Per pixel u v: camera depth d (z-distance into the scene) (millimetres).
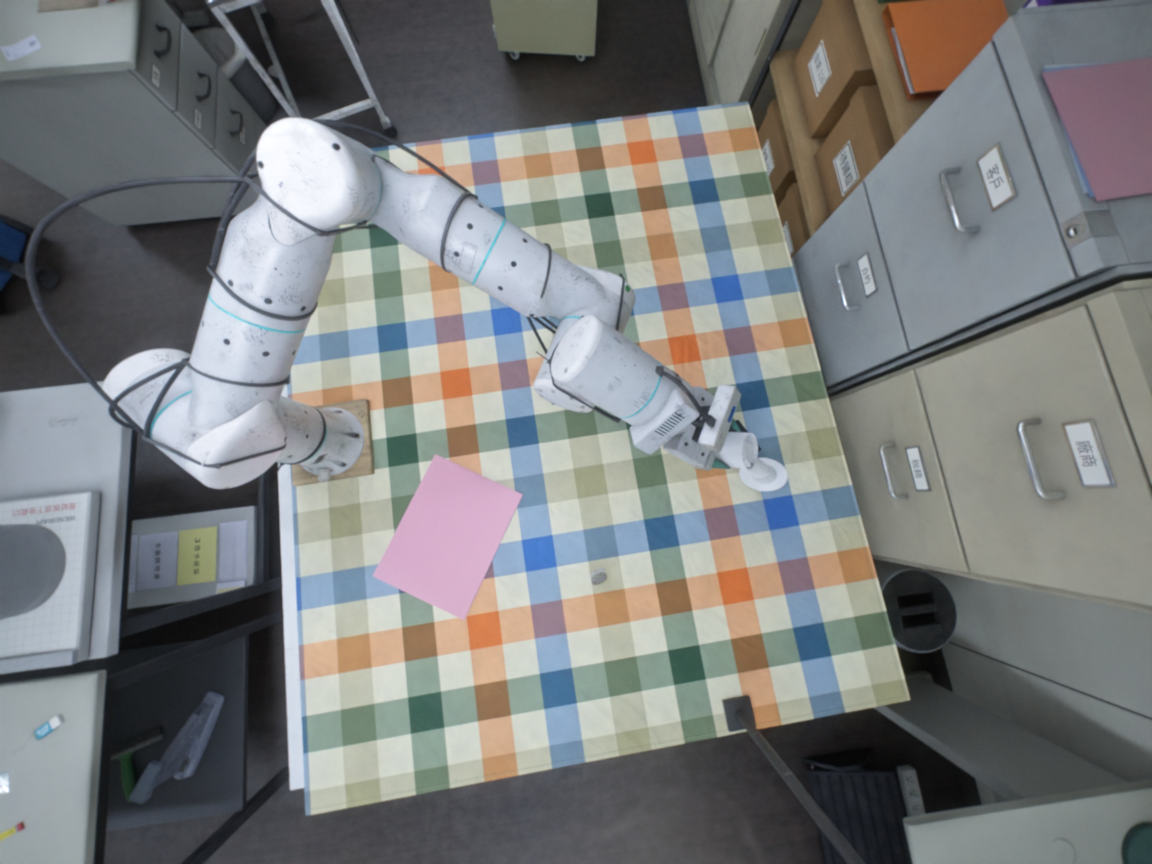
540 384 613
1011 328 723
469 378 1019
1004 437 737
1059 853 962
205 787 1394
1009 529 746
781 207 1776
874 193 957
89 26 1317
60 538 1021
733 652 919
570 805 1610
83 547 1019
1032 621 1309
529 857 1579
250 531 1589
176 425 546
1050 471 672
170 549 1572
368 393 1008
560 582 940
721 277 1076
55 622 988
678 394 555
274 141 419
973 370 777
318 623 917
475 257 558
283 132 418
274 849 1571
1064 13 655
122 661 1456
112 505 1064
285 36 2210
